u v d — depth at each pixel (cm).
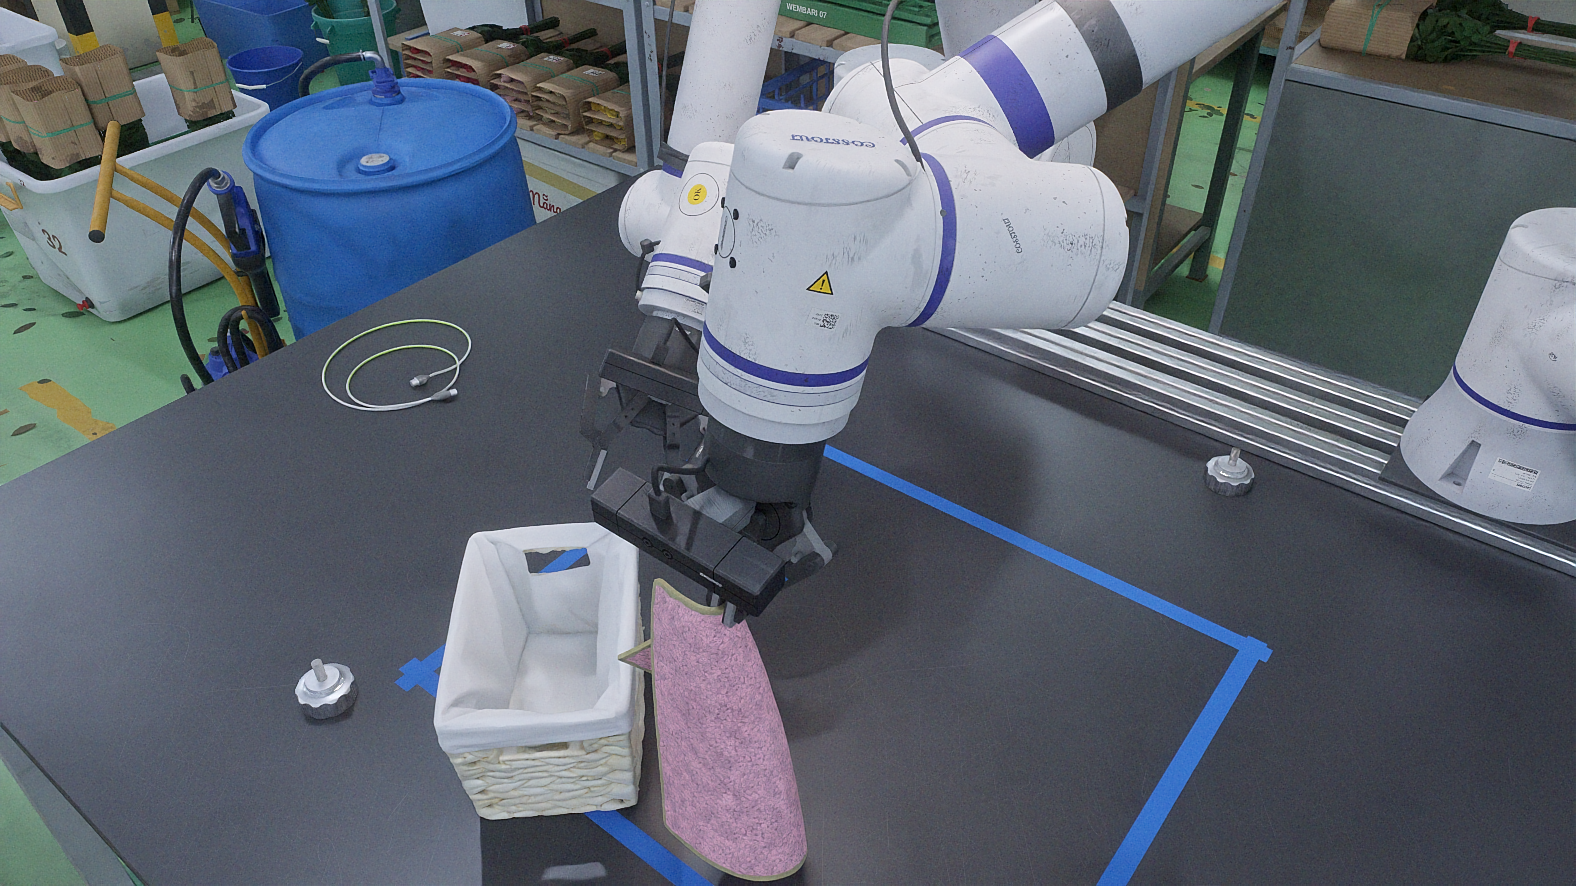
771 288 61.4
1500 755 104.8
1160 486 135.3
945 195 62.5
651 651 85.9
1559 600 120.1
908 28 229.3
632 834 99.1
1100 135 274.4
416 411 148.4
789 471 69.4
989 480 136.4
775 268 60.7
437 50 323.9
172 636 117.8
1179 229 335.2
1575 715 108.3
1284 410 141.5
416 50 327.9
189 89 329.8
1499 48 253.7
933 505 132.9
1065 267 65.3
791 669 113.6
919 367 155.5
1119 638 116.5
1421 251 265.1
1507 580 122.5
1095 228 65.5
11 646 116.9
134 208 206.3
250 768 104.8
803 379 64.2
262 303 234.5
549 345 160.6
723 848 88.4
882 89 76.6
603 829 99.5
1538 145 240.5
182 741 107.3
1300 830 98.8
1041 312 67.1
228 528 130.8
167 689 112.2
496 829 99.6
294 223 208.7
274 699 111.1
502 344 160.9
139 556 127.3
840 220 59.0
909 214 61.4
